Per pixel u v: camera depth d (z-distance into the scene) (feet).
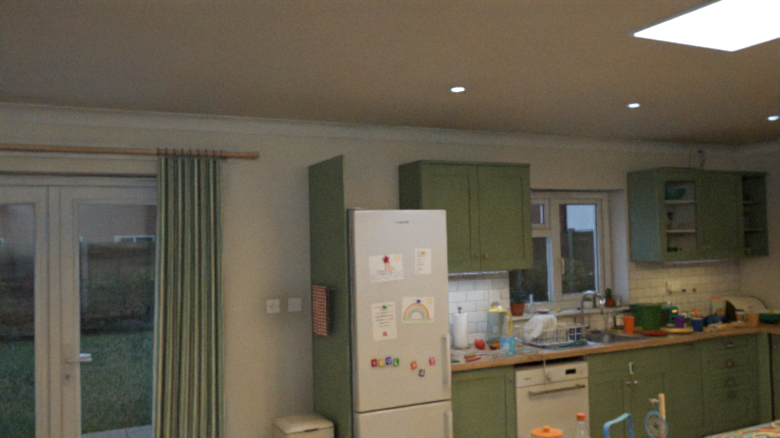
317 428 12.447
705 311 19.298
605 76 10.726
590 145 17.595
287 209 13.916
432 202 14.274
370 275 12.248
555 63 9.843
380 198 14.875
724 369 16.797
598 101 12.704
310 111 12.950
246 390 13.385
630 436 8.335
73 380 12.603
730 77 11.018
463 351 14.742
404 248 12.583
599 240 18.527
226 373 13.225
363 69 9.902
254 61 9.318
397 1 7.130
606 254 18.524
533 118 14.337
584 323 17.289
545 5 7.370
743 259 19.900
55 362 12.413
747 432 9.954
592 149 17.642
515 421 13.925
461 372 13.396
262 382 13.535
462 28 8.099
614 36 8.584
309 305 14.042
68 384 12.537
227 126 13.391
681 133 17.025
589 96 12.229
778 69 10.559
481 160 16.108
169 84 10.510
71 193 12.720
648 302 18.320
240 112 12.871
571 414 14.527
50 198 12.489
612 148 17.944
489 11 7.518
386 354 12.327
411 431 12.489
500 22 7.911
